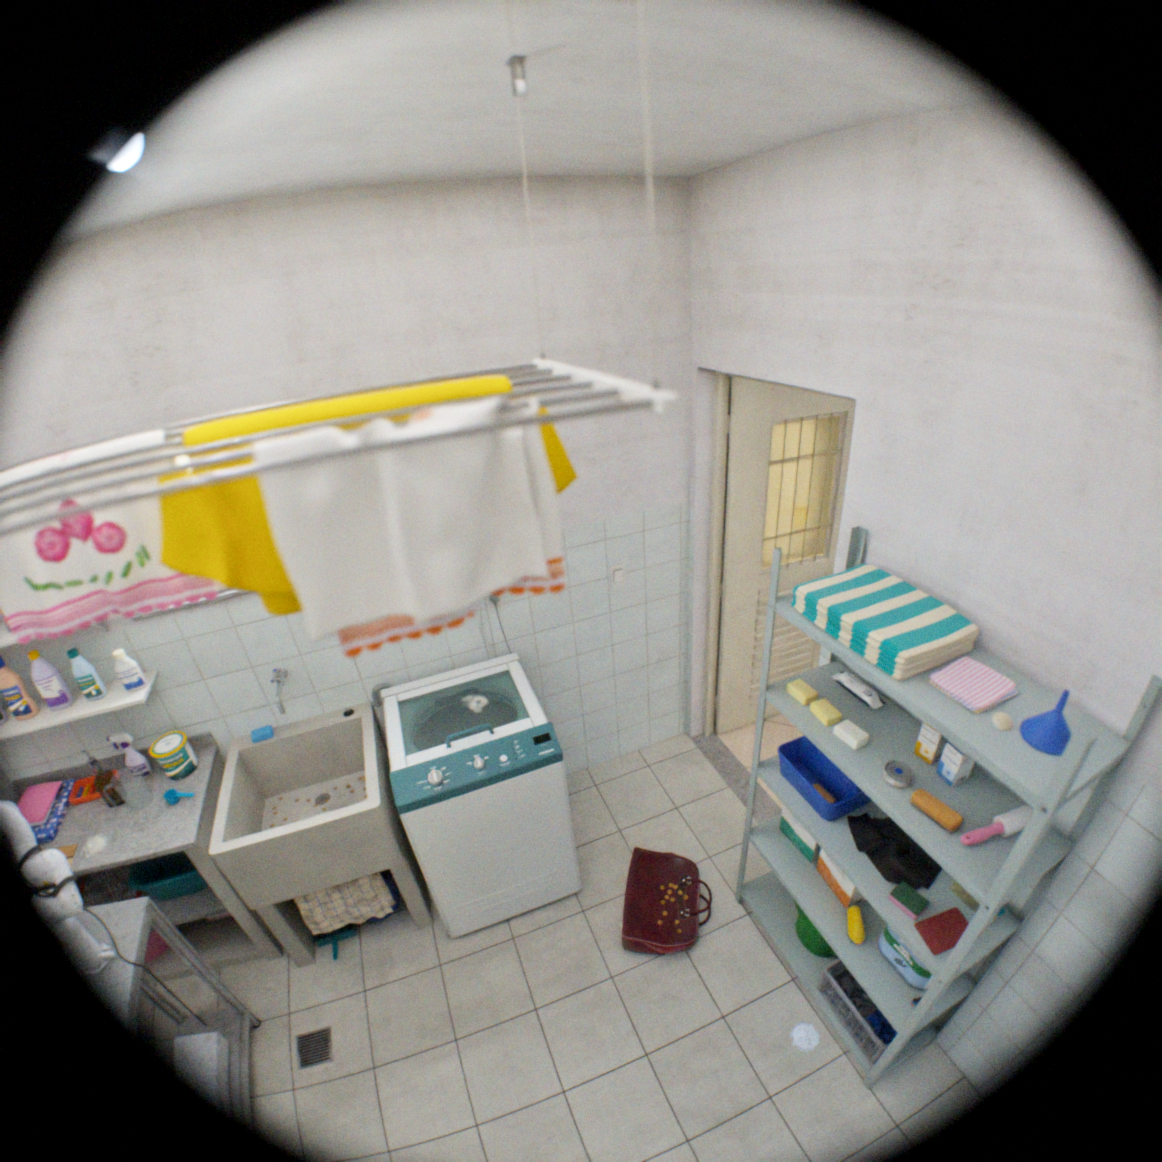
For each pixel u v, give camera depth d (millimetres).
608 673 2956
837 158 1395
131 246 1478
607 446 2395
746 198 1777
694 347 2317
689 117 1249
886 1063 1572
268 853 1866
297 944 2170
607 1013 2052
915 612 1411
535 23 699
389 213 1732
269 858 1877
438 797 1948
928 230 1226
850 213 1420
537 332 2085
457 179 1760
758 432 2516
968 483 1325
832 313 1589
